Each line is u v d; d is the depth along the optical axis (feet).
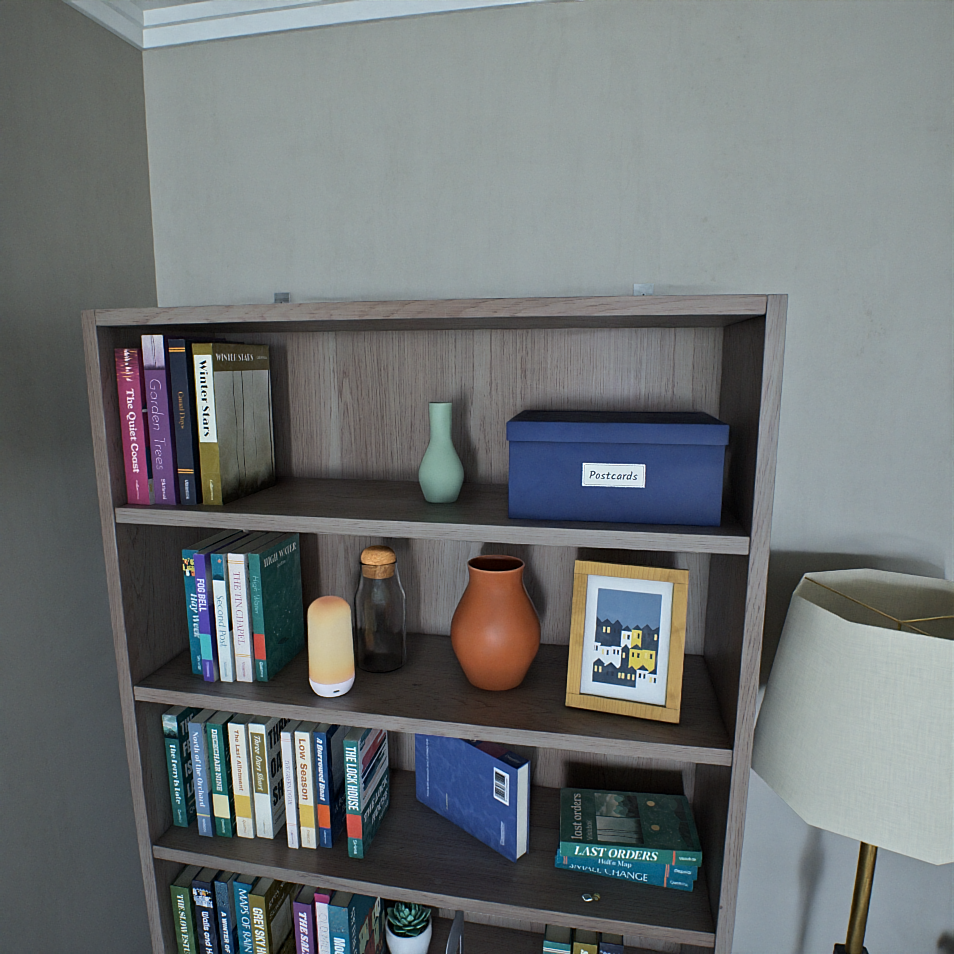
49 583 3.229
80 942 3.450
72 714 3.390
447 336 3.554
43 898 3.209
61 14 3.134
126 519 3.074
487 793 3.358
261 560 3.200
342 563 3.906
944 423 3.223
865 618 3.164
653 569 2.930
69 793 3.375
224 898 3.505
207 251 3.831
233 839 3.446
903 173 3.074
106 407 3.005
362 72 3.486
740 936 3.908
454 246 3.549
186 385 3.023
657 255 3.357
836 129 3.098
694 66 3.172
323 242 3.686
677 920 2.925
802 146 3.140
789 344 3.305
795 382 3.330
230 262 3.815
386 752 3.637
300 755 3.304
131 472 3.115
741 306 2.387
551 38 3.277
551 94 3.323
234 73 3.621
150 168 3.814
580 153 3.345
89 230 3.396
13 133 2.919
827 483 3.381
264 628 3.247
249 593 3.237
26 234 3.020
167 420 3.052
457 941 3.616
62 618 3.315
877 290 3.183
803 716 2.629
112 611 3.164
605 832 3.188
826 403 3.317
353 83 3.505
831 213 3.165
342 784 3.513
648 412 3.232
